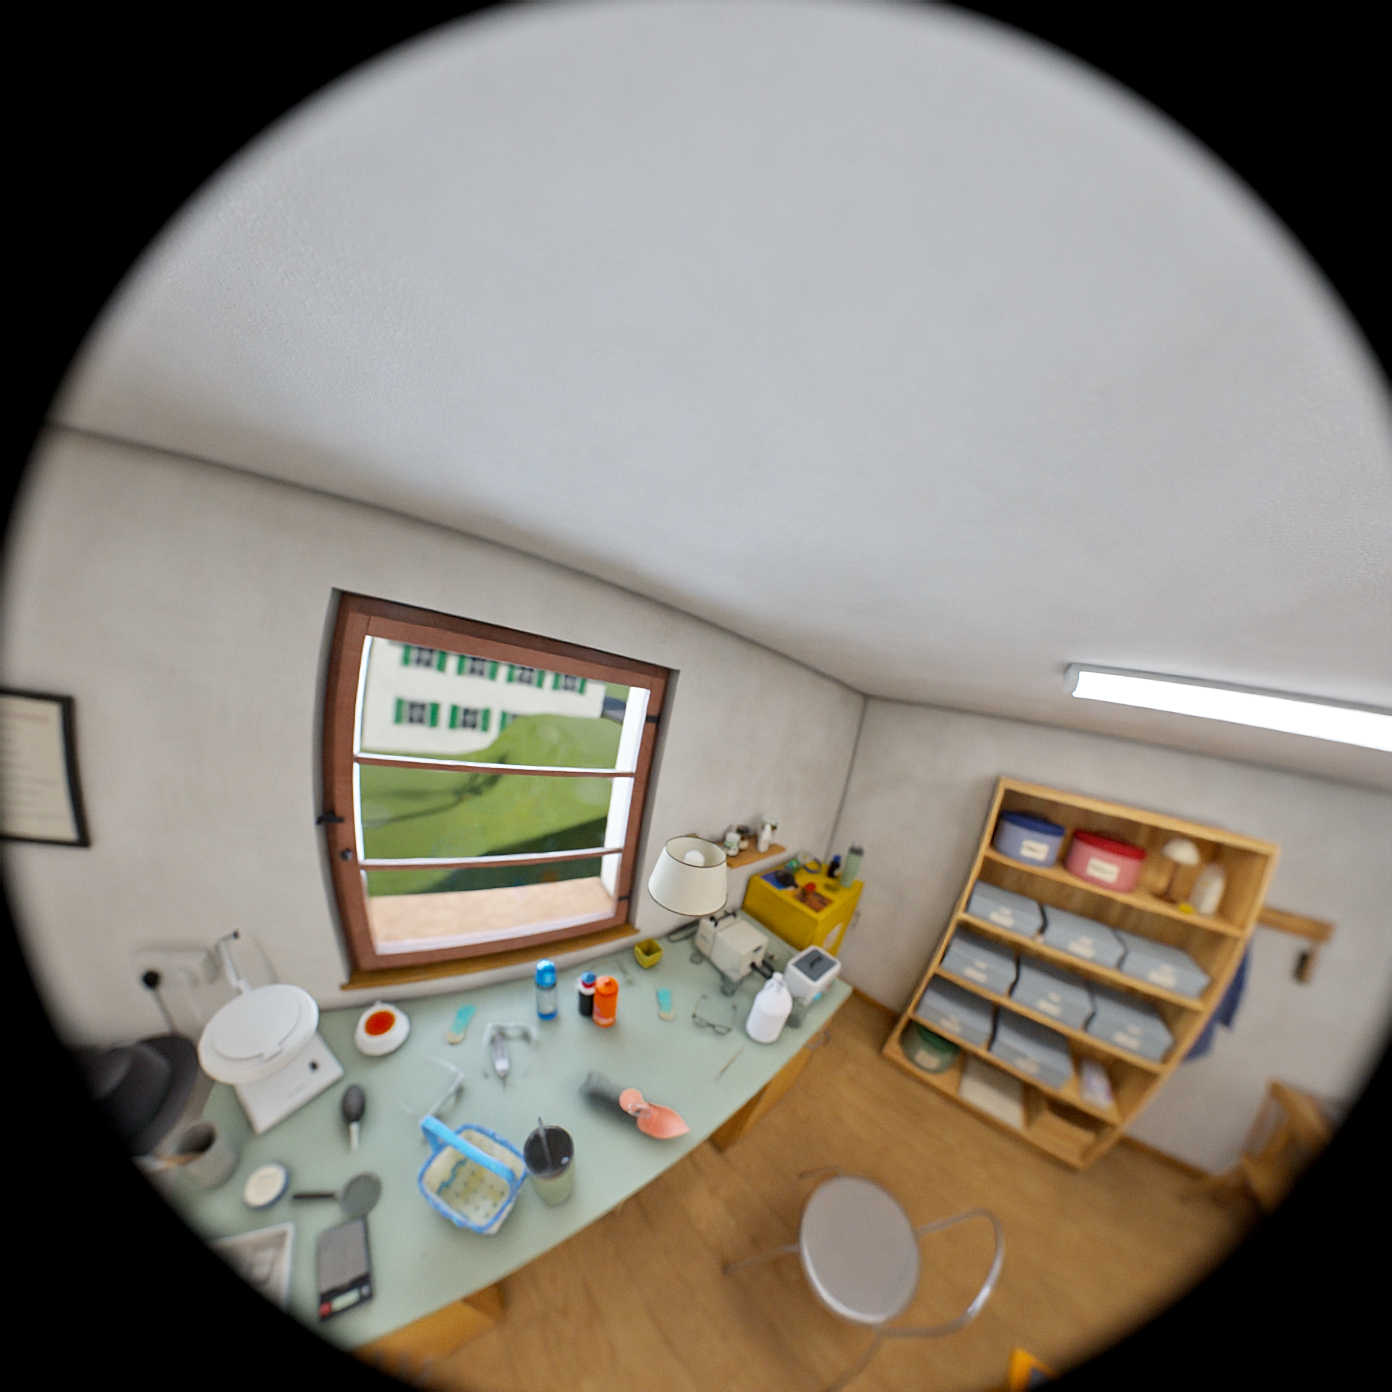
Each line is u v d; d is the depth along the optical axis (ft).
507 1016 2.072
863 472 0.898
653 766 3.720
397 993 1.707
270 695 1.102
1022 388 0.405
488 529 1.791
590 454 1.031
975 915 3.912
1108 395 0.306
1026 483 0.656
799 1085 3.645
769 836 4.444
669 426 0.858
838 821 7.317
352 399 0.551
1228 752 1.855
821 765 6.248
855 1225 1.138
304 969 1.168
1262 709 0.706
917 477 0.834
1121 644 1.201
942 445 0.670
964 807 5.302
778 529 1.429
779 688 4.854
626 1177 1.062
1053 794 3.366
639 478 1.182
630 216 0.246
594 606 2.755
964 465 0.705
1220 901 1.598
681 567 2.171
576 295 0.402
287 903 1.155
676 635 3.438
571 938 3.159
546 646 2.688
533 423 0.842
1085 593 0.991
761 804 5.052
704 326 0.490
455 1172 0.727
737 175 0.179
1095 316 0.197
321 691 1.414
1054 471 0.565
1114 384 0.279
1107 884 2.601
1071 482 0.564
